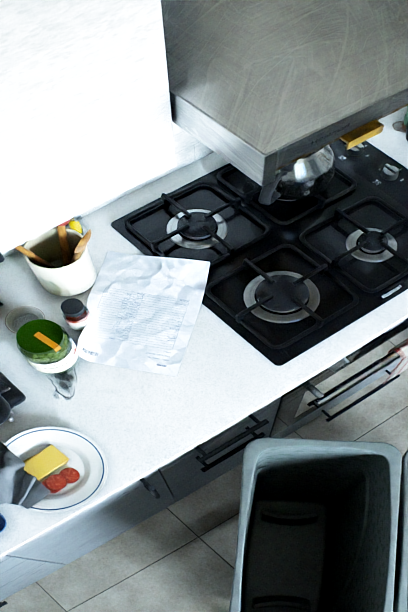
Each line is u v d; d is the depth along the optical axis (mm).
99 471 1435
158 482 1727
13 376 1547
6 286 1646
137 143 1013
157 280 1649
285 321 1593
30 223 1031
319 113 931
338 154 1803
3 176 906
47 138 892
